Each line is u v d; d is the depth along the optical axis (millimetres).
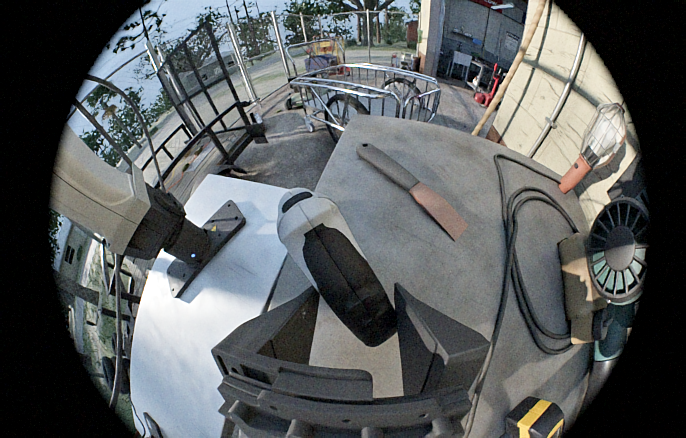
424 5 1544
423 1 1522
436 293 142
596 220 56
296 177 1336
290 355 64
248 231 228
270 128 1878
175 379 102
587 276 65
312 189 1253
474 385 88
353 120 303
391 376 109
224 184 290
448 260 157
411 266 158
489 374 90
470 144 253
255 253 210
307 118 1559
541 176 210
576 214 155
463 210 184
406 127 281
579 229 138
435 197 185
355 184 215
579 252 87
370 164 232
